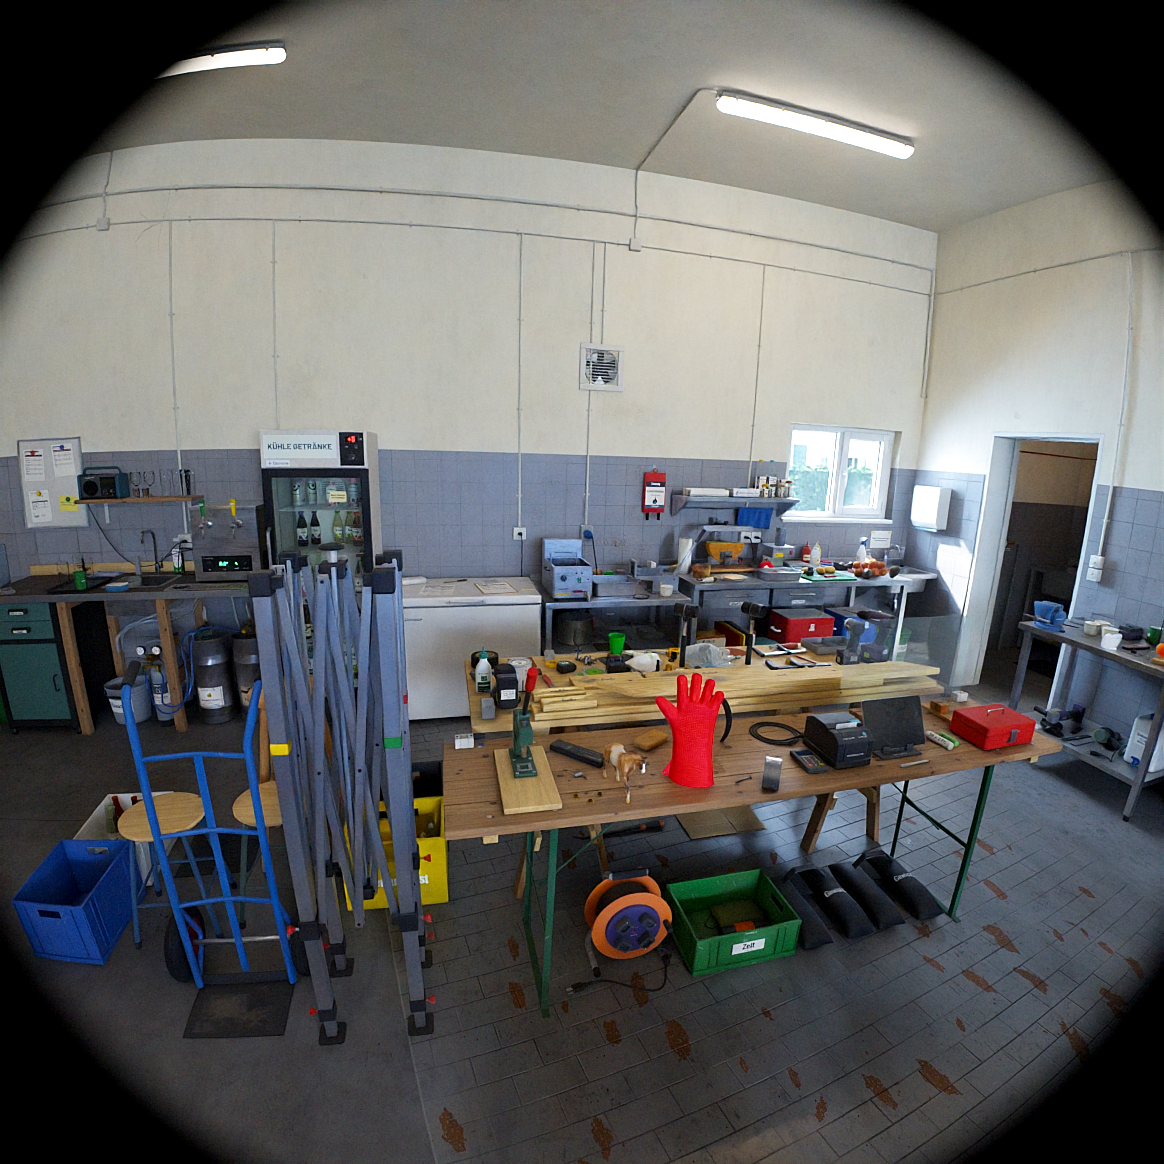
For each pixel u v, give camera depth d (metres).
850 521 4.928
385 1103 1.454
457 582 4.025
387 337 3.780
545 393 4.110
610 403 4.234
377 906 2.190
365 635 1.378
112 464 3.547
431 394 3.935
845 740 1.847
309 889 1.500
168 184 3.208
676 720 1.731
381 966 1.932
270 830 2.626
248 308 3.530
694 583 3.999
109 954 1.798
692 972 1.937
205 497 3.746
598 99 2.998
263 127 3.142
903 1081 1.524
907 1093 1.483
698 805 1.666
